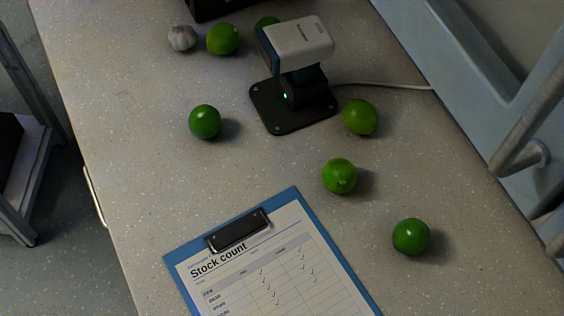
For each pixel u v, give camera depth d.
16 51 1.587
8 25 2.247
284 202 0.921
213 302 0.844
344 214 0.915
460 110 0.392
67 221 1.869
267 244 0.887
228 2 1.077
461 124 0.398
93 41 1.073
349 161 0.909
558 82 0.245
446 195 0.932
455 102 0.394
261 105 1.000
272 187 0.936
